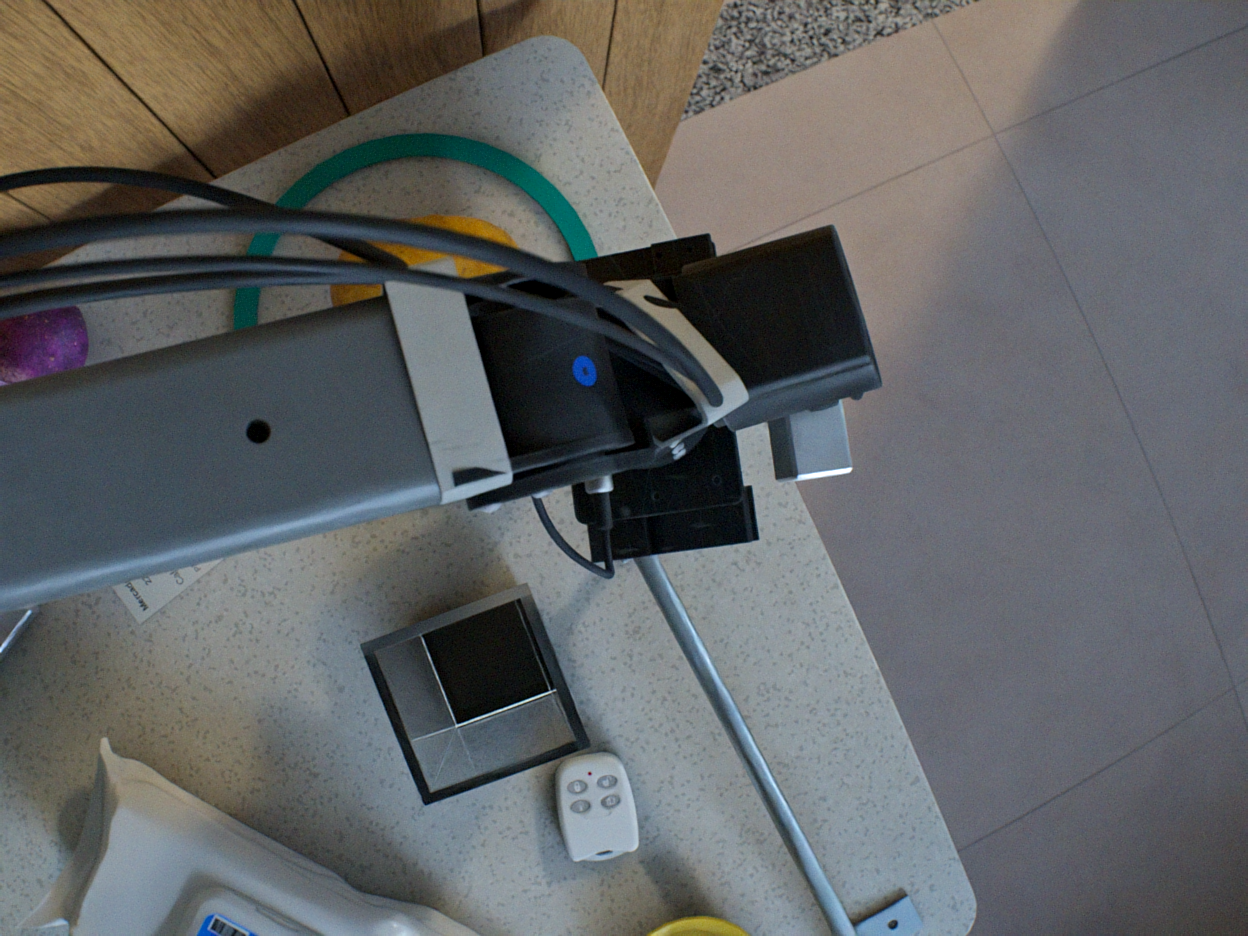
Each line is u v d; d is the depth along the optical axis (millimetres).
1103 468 1429
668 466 515
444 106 694
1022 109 1464
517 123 692
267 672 671
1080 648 1413
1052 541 1423
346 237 223
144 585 674
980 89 1467
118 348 686
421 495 330
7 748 669
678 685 668
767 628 670
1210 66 1467
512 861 661
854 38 1473
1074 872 1391
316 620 673
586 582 673
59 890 627
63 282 689
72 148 628
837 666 668
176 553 315
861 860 659
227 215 212
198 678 671
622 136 691
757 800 662
